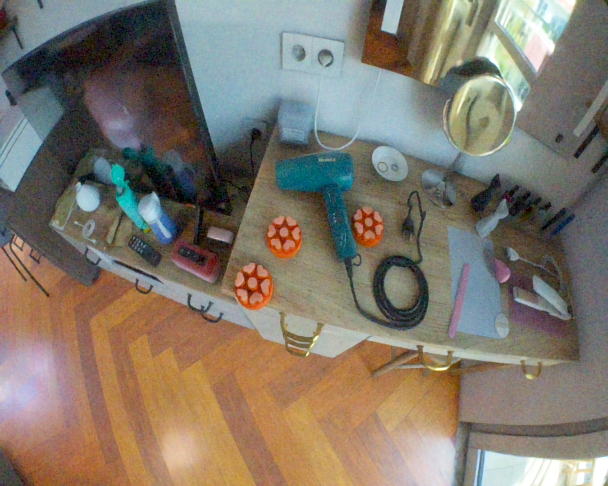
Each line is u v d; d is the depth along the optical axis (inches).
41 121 21.52
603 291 14.27
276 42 20.00
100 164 27.45
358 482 35.44
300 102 24.82
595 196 16.63
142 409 38.74
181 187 27.45
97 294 47.56
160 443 36.51
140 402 39.25
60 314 44.43
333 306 18.94
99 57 14.07
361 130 25.67
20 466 24.73
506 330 17.76
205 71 23.72
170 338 45.06
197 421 39.04
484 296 19.31
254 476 35.66
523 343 17.28
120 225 30.96
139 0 17.11
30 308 43.68
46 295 45.26
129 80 15.92
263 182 23.69
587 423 13.01
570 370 17.29
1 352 36.30
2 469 17.83
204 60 22.62
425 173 24.69
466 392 39.27
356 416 40.51
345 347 29.36
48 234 33.05
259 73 22.99
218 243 31.39
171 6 11.43
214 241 31.49
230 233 30.38
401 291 19.52
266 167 24.49
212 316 47.44
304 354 33.79
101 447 34.00
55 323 43.30
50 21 16.86
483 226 21.15
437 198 23.25
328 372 43.84
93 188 31.38
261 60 21.77
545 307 17.88
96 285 48.43
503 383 29.93
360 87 21.71
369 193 23.53
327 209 20.62
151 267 29.63
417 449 37.46
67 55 13.60
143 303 47.62
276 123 27.34
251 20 18.62
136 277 37.89
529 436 22.57
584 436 12.44
